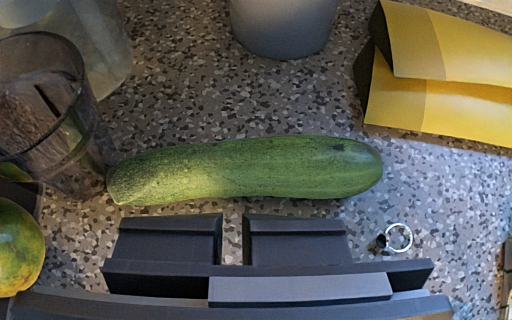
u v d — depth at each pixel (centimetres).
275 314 7.8
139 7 33.6
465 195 26.8
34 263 22.2
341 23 32.4
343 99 29.7
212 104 29.7
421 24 28.8
